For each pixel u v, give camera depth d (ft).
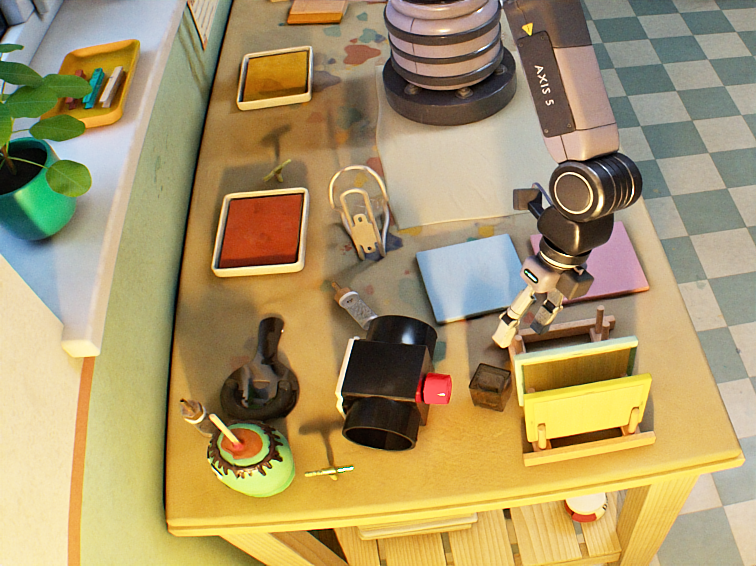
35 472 1.652
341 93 4.081
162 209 3.140
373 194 3.543
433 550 4.006
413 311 3.074
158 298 2.904
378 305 3.089
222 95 4.059
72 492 1.811
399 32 3.565
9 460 1.547
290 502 2.434
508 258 3.251
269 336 2.939
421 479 2.538
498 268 3.211
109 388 2.265
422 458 2.600
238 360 2.856
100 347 2.094
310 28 4.538
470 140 3.823
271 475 2.340
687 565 4.821
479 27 3.590
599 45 9.215
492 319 3.060
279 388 2.748
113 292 2.479
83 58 3.006
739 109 8.407
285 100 3.970
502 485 2.536
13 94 2.025
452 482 2.536
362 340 2.679
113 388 2.296
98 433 2.094
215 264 3.143
